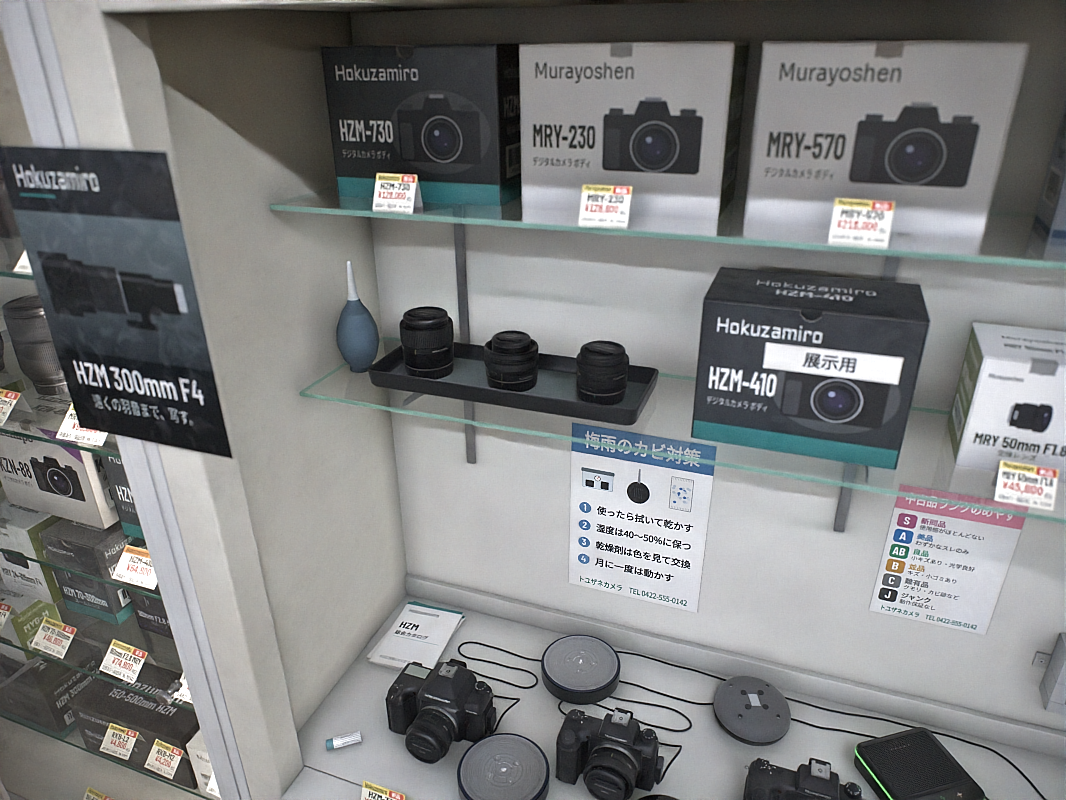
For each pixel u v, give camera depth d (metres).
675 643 1.202
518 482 1.193
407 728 1.095
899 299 0.773
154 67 0.658
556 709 1.136
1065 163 0.678
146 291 0.706
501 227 1.023
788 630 1.130
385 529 1.266
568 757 0.999
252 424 0.913
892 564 1.024
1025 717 1.050
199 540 0.842
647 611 1.210
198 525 0.831
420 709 1.069
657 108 0.746
